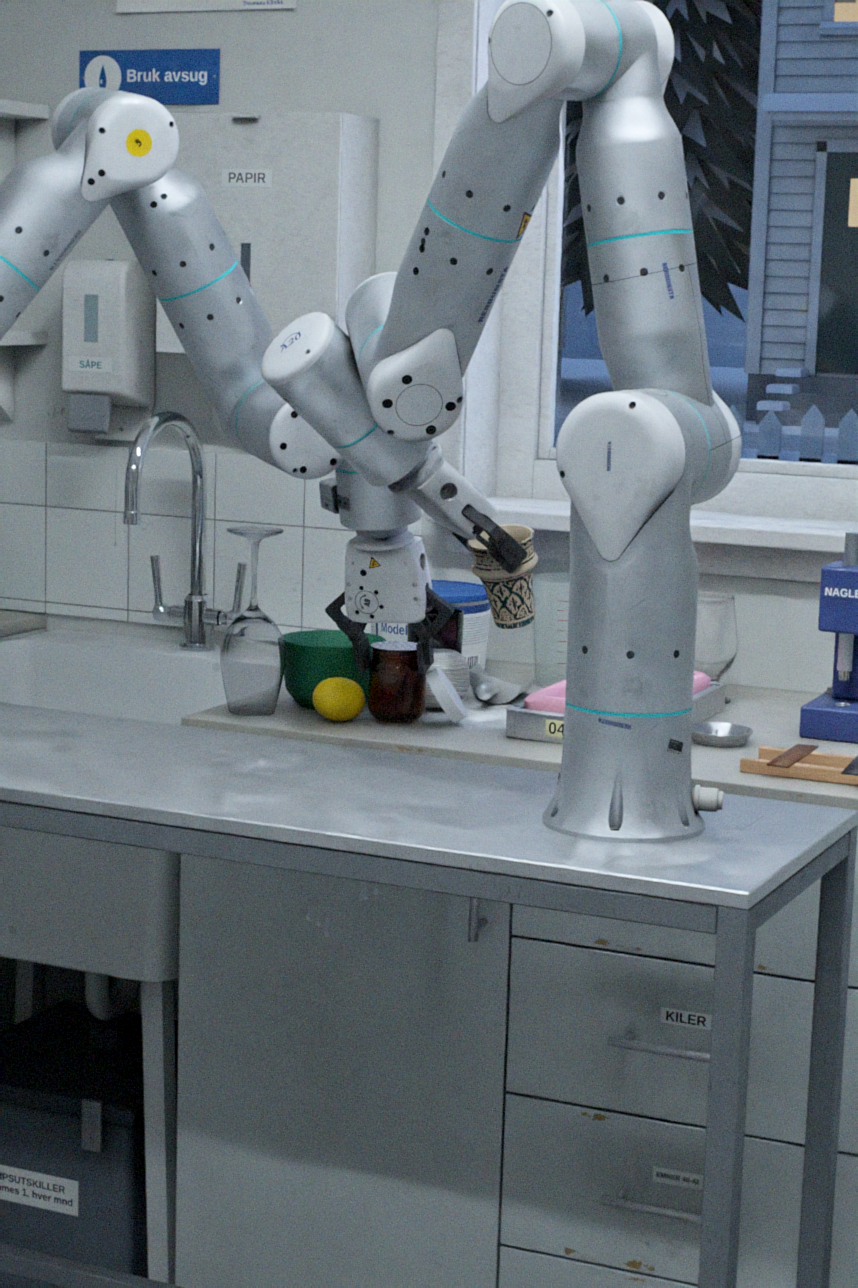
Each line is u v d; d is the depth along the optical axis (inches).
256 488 136.01
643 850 85.78
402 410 93.75
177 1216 115.85
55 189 98.47
